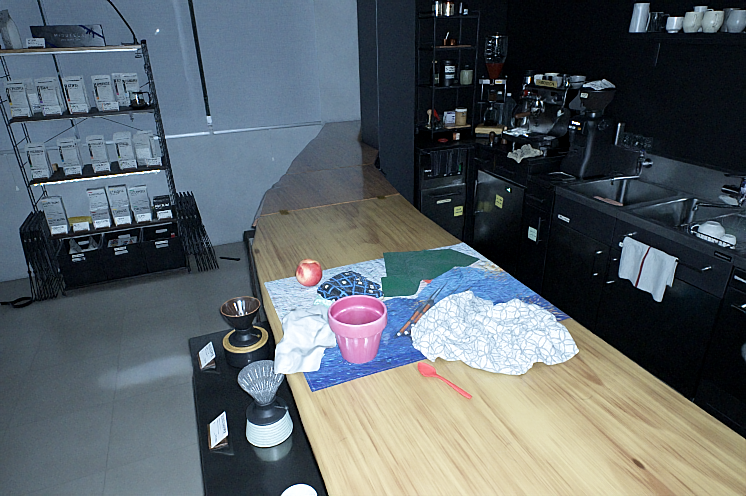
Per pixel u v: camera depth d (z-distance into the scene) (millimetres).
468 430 975
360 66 3256
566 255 2770
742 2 2250
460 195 3530
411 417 1011
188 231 3598
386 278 1540
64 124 3401
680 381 2225
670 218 2509
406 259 1691
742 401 1976
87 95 3278
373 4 2891
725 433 953
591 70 3114
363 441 956
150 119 3592
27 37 3145
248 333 1610
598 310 2625
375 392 1083
